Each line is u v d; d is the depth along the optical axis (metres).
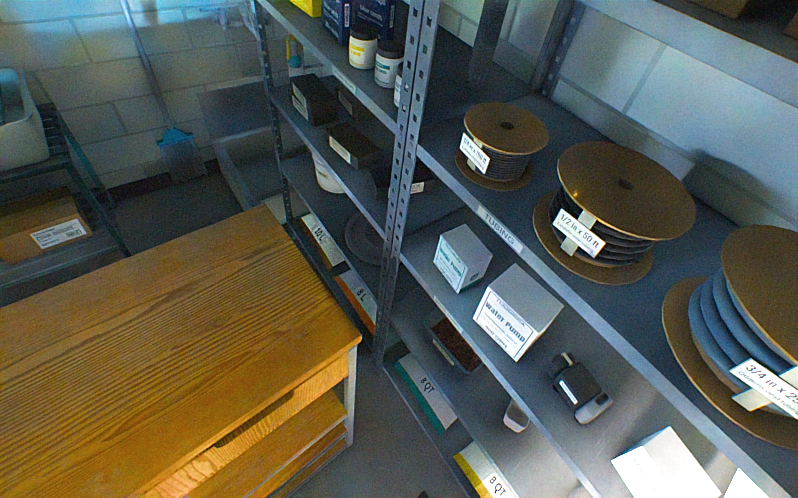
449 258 1.031
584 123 1.023
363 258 1.536
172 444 0.709
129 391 0.755
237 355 0.833
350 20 1.063
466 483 1.444
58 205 1.767
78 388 0.745
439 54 1.167
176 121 2.141
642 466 0.754
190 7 1.849
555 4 0.992
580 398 0.845
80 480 0.655
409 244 1.147
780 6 0.481
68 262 1.760
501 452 1.158
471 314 1.020
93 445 0.690
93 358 0.785
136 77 1.892
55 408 0.718
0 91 1.412
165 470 0.686
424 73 0.736
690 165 0.879
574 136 0.970
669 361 0.578
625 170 0.680
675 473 0.720
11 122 1.325
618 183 0.670
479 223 1.252
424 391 1.578
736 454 0.514
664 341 0.600
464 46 1.236
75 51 1.687
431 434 1.537
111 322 0.838
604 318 0.612
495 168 0.768
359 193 1.257
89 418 0.716
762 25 0.403
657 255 0.728
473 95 1.030
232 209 2.303
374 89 0.971
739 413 0.535
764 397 0.508
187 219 2.203
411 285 1.506
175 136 2.131
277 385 0.806
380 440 1.606
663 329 0.615
